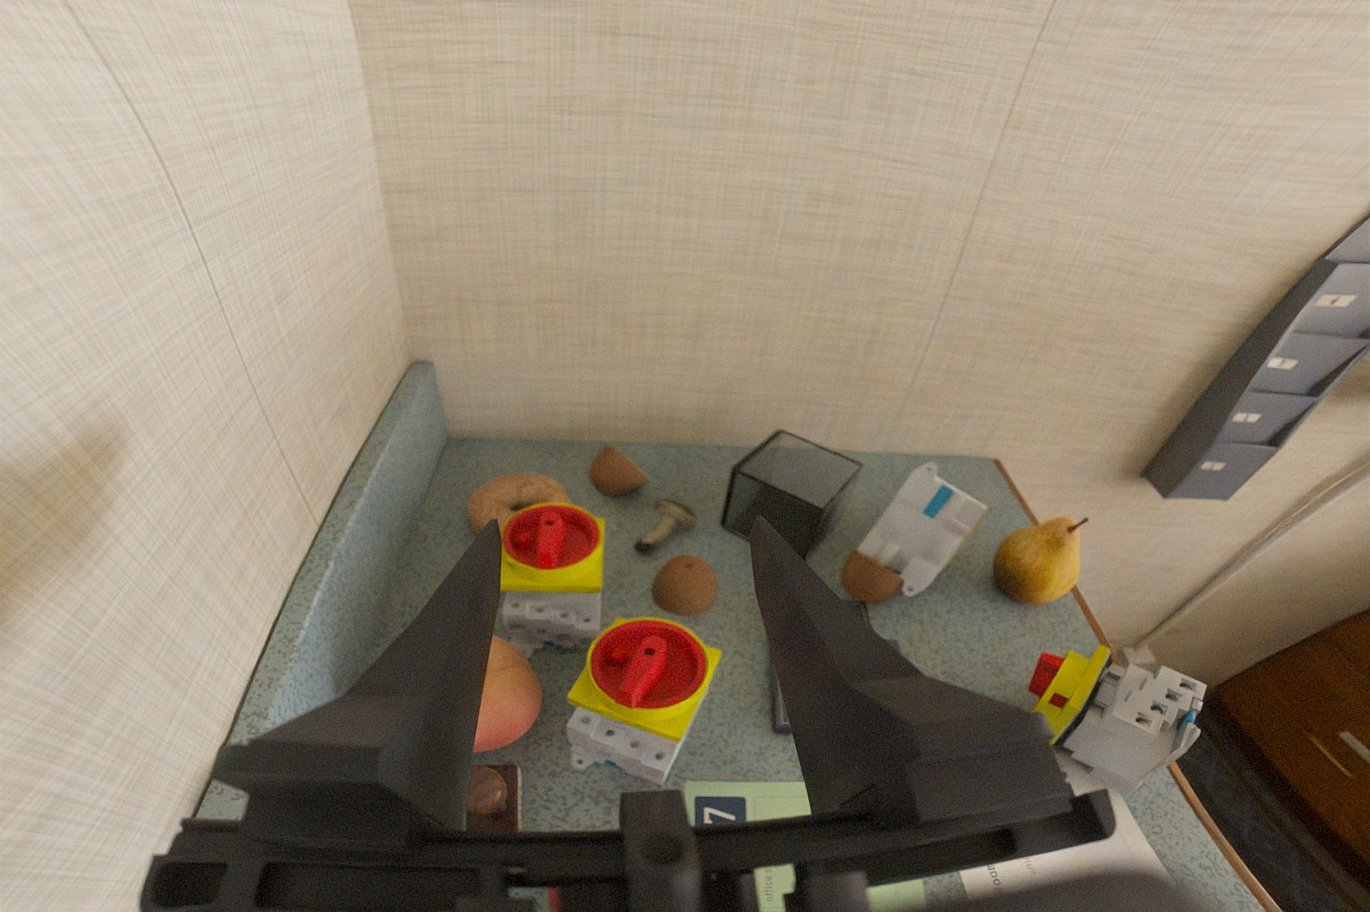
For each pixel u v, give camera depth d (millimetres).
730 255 472
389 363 482
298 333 328
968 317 515
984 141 395
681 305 506
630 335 527
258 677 284
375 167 397
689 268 480
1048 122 381
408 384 502
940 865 98
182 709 228
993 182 419
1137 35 339
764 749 378
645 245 464
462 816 125
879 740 101
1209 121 377
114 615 193
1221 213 428
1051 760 92
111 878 187
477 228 445
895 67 357
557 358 542
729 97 376
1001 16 331
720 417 600
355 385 419
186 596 236
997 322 518
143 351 203
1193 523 759
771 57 355
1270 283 476
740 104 380
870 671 114
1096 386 573
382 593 431
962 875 312
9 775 155
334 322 374
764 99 377
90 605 182
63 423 170
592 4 327
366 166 382
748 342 536
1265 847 1093
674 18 335
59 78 163
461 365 543
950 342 536
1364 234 440
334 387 385
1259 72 356
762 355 546
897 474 608
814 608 128
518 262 470
